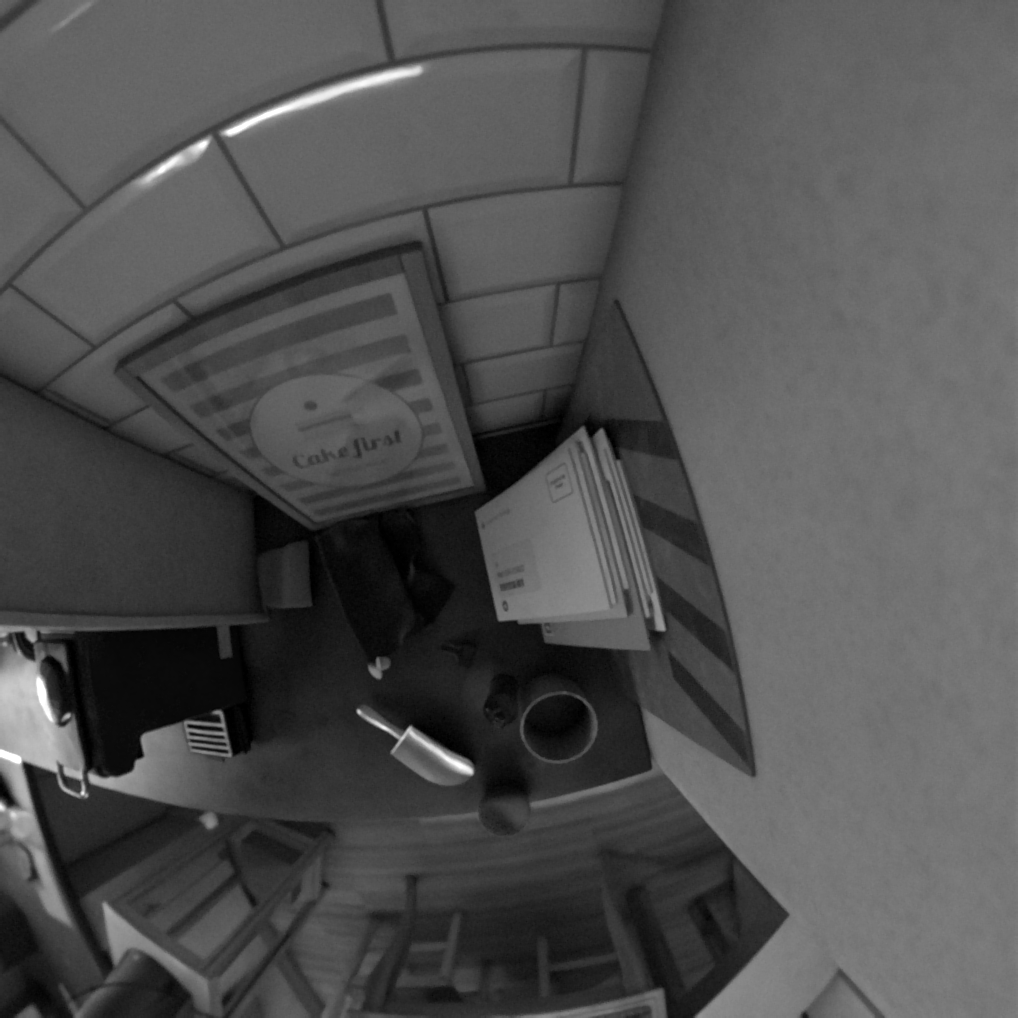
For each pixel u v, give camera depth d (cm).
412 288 25.3
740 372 17.2
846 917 8.7
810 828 13.8
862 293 8.9
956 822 5.2
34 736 42.5
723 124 11.2
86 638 24.1
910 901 5.6
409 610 51.4
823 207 8.9
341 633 52.8
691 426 23.6
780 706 17.8
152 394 25.2
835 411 11.8
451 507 57.4
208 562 43.5
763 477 17.4
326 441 39.2
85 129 6.6
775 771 18.1
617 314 29.4
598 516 36.4
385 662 51.0
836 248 9.2
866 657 11.4
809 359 12.5
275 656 51.8
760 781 19.8
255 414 32.5
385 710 50.1
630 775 47.4
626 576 34.2
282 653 51.9
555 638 49.3
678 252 19.0
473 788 47.2
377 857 114.5
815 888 11.9
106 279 15.3
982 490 6.2
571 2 9.2
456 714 50.1
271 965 54.9
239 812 44.4
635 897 102.9
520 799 42.9
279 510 57.5
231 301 22.7
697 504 25.1
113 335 20.0
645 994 43.5
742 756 21.5
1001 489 5.5
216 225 16.6
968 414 6.3
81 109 5.7
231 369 27.0
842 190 7.8
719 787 26.3
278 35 7.8
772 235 11.9
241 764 46.9
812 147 7.9
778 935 44.8
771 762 18.6
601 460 36.9
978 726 5.6
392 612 52.5
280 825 107.3
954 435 6.9
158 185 12.1
